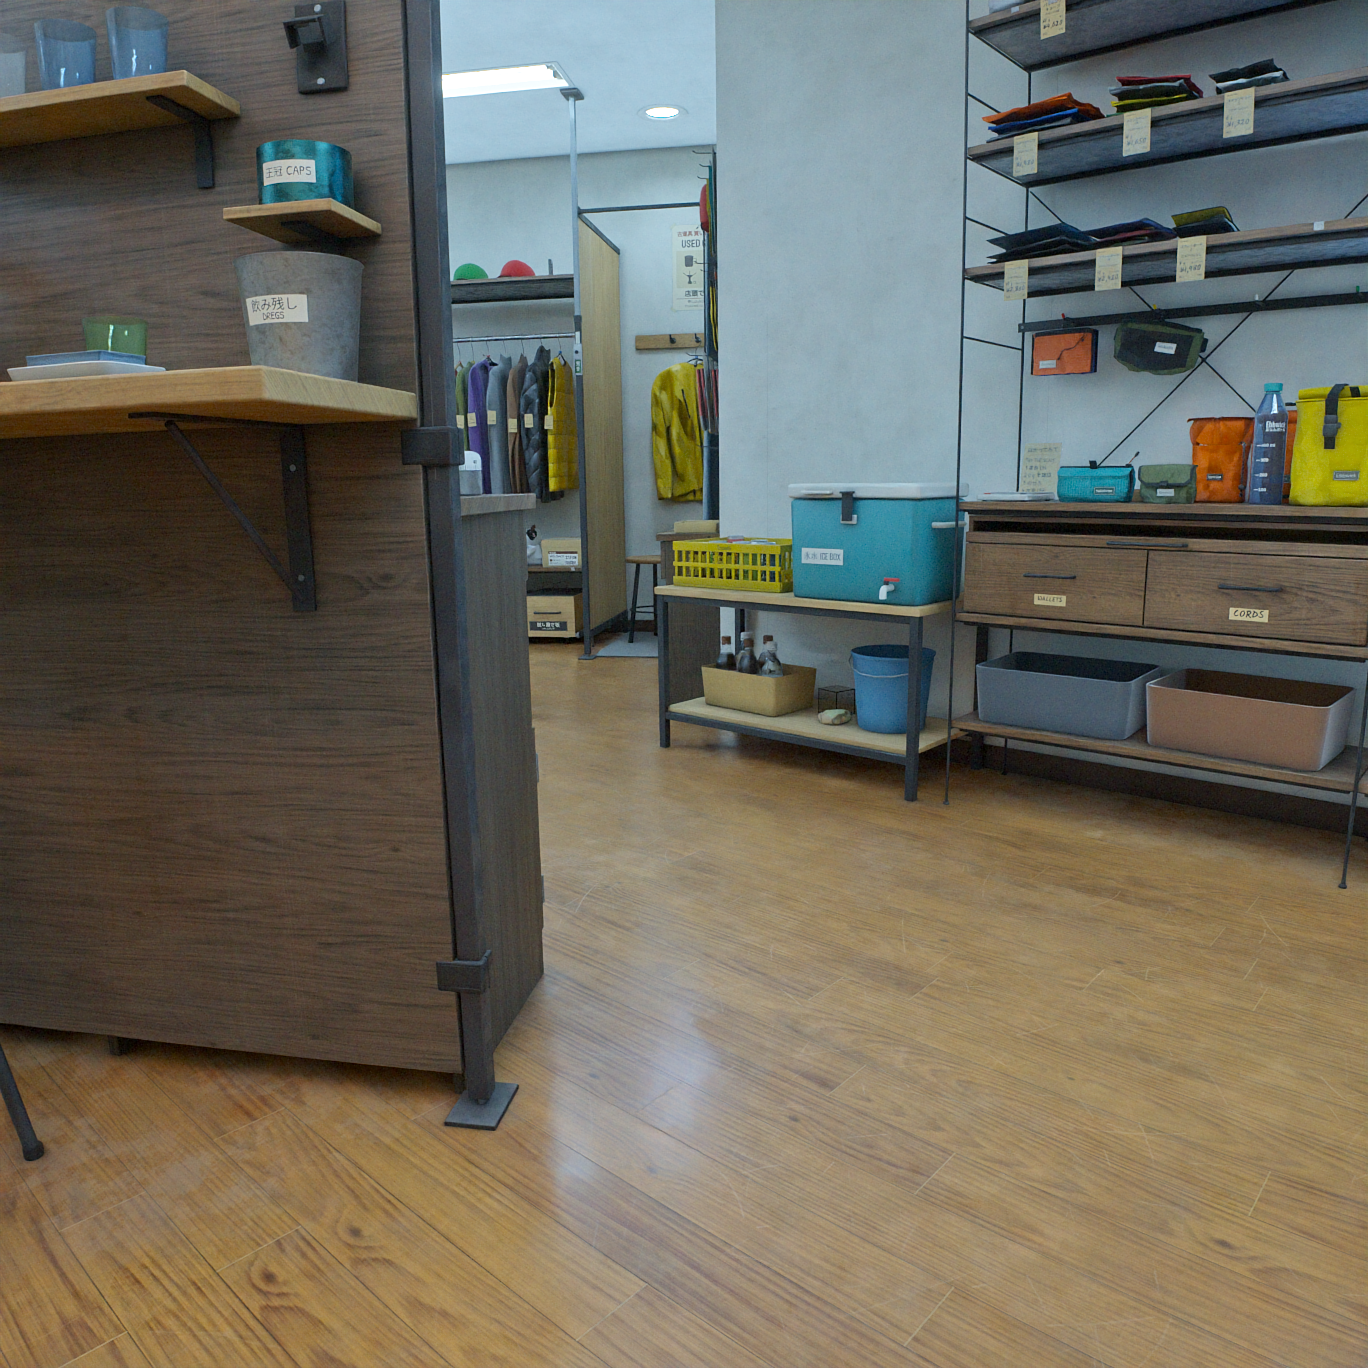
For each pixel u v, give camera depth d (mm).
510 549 1527
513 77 4209
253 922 1335
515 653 1560
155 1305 1005
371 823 1276
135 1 1120
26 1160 1228
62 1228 1112
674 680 3590
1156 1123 1286
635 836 2403
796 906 1993
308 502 1203
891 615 2584
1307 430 1965
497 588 1475
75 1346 948
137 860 1347
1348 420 1908
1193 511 2103
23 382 889
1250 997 1595
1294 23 2119
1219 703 2149
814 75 2930
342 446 1185
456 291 5108
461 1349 959
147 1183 1193
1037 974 1696
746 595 2878
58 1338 957
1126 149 2066
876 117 2824
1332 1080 1360
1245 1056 1429
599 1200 1172
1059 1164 1215
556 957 1792
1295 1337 939
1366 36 2035
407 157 1109
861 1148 1258
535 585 5687
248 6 1101
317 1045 1358
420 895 1285
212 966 1361
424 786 1254
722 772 2919
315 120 1114
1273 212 2217
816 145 2966
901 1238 1101
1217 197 2288
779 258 3116
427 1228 1126
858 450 3042
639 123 4755
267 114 1122
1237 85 1948
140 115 1104
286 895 1318
